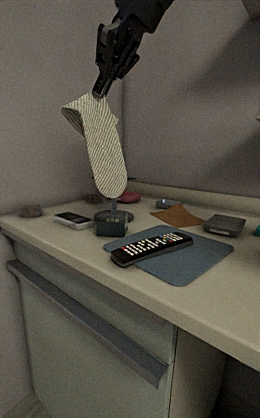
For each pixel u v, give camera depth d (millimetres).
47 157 780
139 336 422
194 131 829
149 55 885
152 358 405
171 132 889
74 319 508
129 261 399
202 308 302
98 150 427
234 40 694
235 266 414
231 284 358
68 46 761
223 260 436
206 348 585
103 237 539
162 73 865
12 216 690
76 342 591
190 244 487
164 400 413
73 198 901
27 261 695
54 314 644
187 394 522
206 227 578
